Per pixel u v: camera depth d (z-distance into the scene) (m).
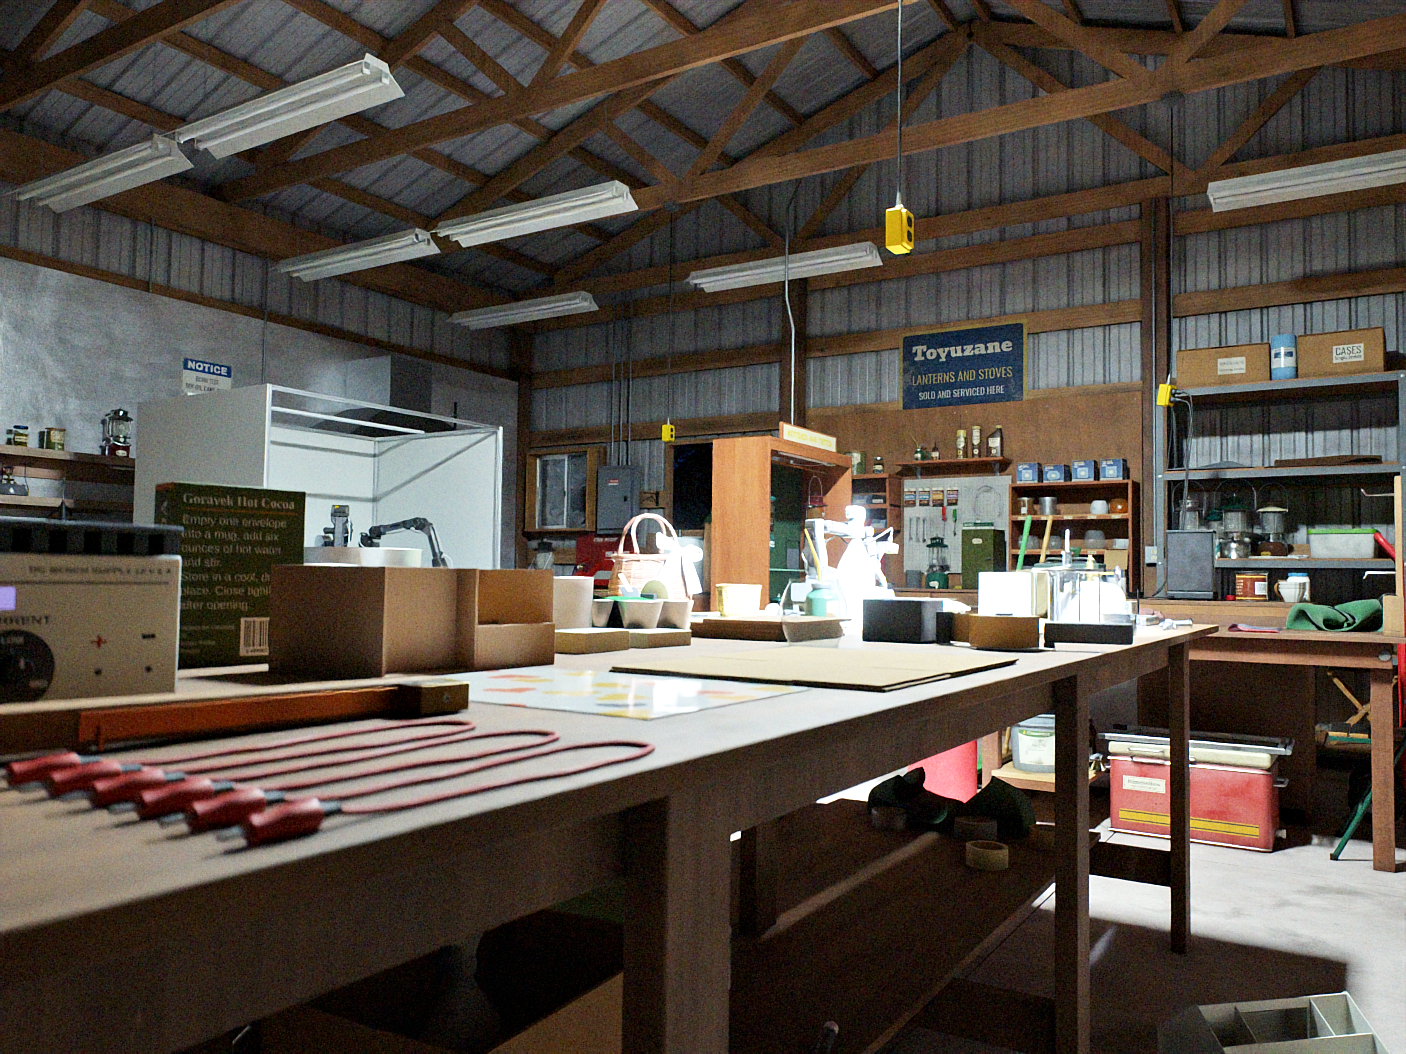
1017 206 7.097
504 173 7.622
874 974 1.862
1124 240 6.801
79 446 6.180
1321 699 6.131
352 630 1.065
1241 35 6.406
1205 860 3.691
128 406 6.428
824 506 5.982
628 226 8.992
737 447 5.315
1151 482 6.516
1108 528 6.762
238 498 1.204
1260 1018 2.038
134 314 6.467
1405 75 6.049
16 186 6.064
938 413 7.410
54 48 5.644
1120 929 2.940
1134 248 6.802
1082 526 6.849
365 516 6.757
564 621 1.859
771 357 8.170
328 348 7.676
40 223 6.154
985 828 2.827
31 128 6.119
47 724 0.578
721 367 8.415
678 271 8.572
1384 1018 2.357
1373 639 3.559
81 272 6.311
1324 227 6.232
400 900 0.574
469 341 9.096
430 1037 1.242
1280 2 6.083
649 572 2.721
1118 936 2.881
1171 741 2.789
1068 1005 1.739
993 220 7.182
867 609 1.860
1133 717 4.747
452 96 6.830
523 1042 1.039
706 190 6.667
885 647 1.676
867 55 7.554
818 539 2.681
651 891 0.731
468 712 0.810
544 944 1.422
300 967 0.520
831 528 2.696
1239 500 6.011
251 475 4.954
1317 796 4.848
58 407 6.083
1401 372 5.450
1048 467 6.754
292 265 6.533
